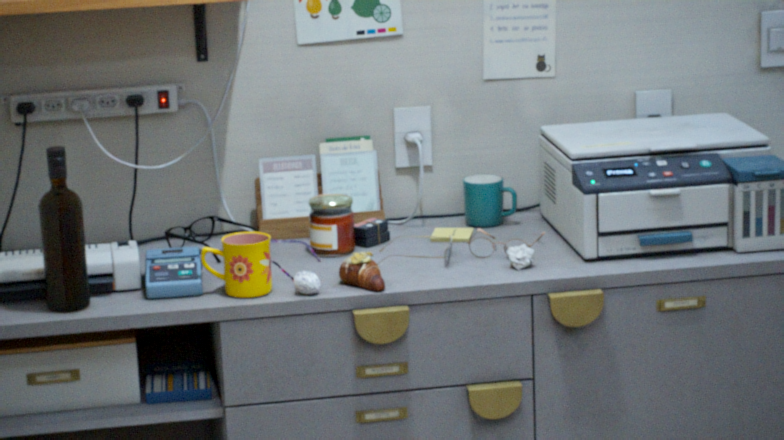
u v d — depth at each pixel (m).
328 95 3.821
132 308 3.381
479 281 3.460
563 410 3.524
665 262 3.532
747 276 3.523
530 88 3.885
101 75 3.739
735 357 3.555
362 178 3.807
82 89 3.727
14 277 3.437
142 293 3.468
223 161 3.819
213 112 3.792
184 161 3.806
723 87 3.951
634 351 3.519
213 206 3.838
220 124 3.800
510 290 3.449
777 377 3.578
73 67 3.726
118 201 3.804
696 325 3.526
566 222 3.661
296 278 3.412
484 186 3.788
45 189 3.775
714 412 3.575
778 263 3.521
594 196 3.517
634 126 3.785
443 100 3.862
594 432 3.545
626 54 3.900
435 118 3.868
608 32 3.883
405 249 3.686
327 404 3.447
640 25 3.890
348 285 3.467
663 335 3.521
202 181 3.822
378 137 3.858
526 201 3.941
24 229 3.787
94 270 3.460
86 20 3.709
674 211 3.541
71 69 3.727
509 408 3.479
